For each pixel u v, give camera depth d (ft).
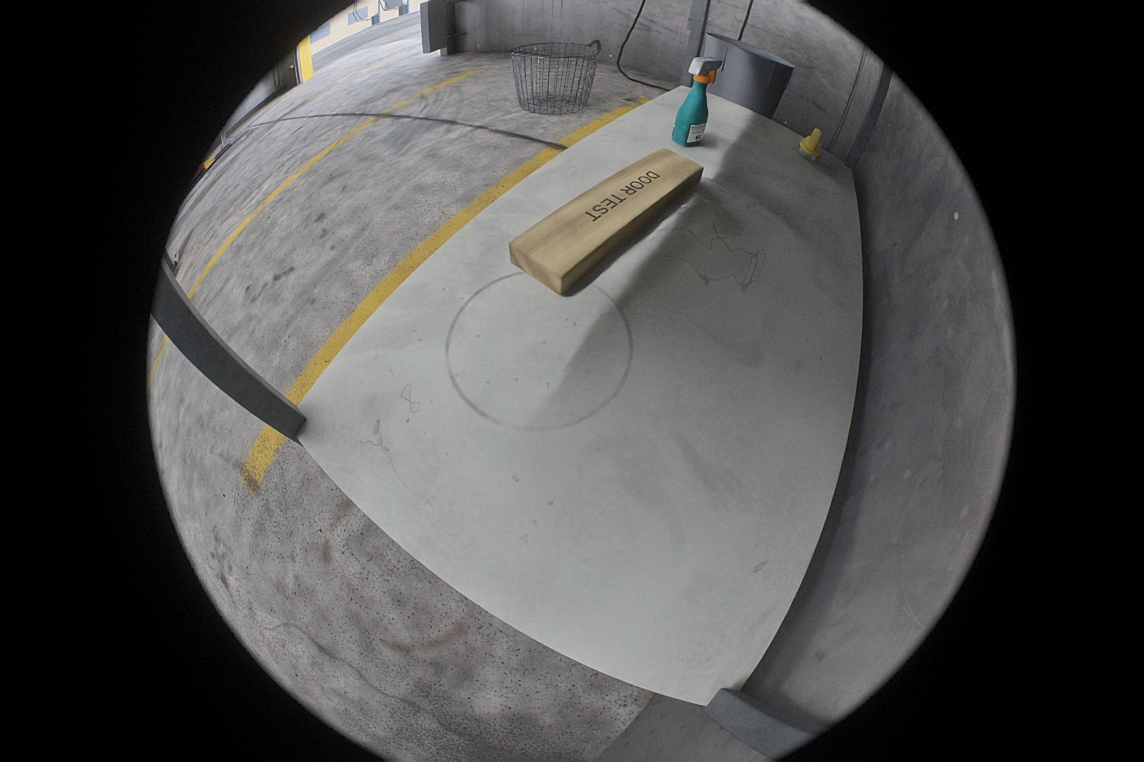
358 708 1.165
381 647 1.480
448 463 1.169
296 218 3.080
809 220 1.947
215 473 1.752
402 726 1.175
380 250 2.808
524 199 1.783
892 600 0.573
